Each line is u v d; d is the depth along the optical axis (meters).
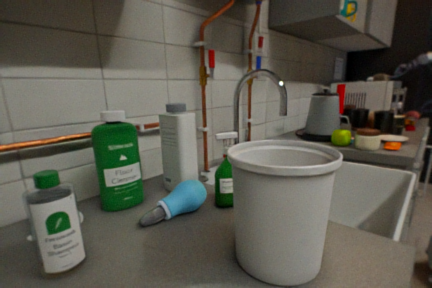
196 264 0.376
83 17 0.564
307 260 0.320
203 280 0.344
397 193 0.880
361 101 1.647
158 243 0.431
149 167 0.762
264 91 1.194
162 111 0.767
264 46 1.122
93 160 0.631
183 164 0.597
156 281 0.345
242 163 0.302
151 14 0.688
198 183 0.530
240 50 1.007
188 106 0.843
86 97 0.595
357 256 0.382
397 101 1.818
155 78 0.730
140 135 0.721
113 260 0.391
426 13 1.750
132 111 0.691
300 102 1.525
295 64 1.395
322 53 1.670
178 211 0.503
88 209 0.564
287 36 1.279
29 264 0.388
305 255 0.316
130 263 0.383
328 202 0.314
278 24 1.104
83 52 0.575
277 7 1.091
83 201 0.607
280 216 0.299
